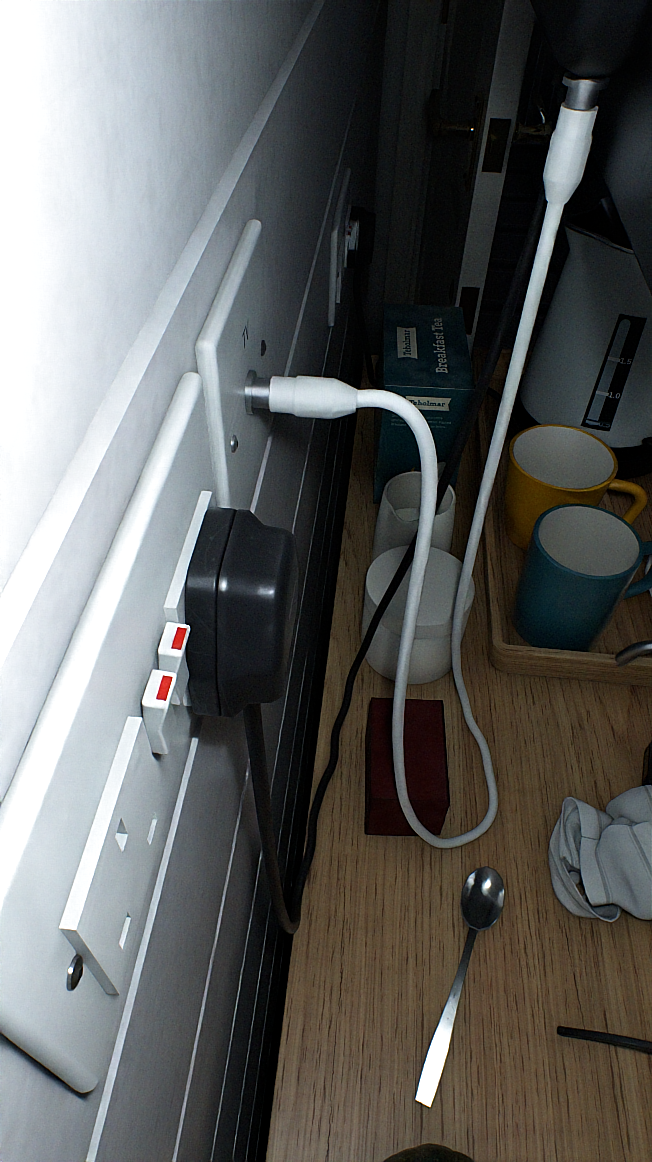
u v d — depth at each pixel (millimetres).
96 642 134
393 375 631
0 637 112
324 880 474
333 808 507
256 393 257
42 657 124
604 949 451
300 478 548
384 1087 401
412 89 1542
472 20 1065
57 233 115
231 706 197
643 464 734
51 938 124
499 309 2665
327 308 653
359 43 750
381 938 452
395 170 1657
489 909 462
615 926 460
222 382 218
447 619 525
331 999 428
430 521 293
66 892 129
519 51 819
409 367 640
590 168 3672
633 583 602
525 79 4460
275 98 300
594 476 650
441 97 1473
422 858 486
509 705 567
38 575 121
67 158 116
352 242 702
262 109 284
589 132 251
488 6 923
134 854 158
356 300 763
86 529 138
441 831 498
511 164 3661
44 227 111
